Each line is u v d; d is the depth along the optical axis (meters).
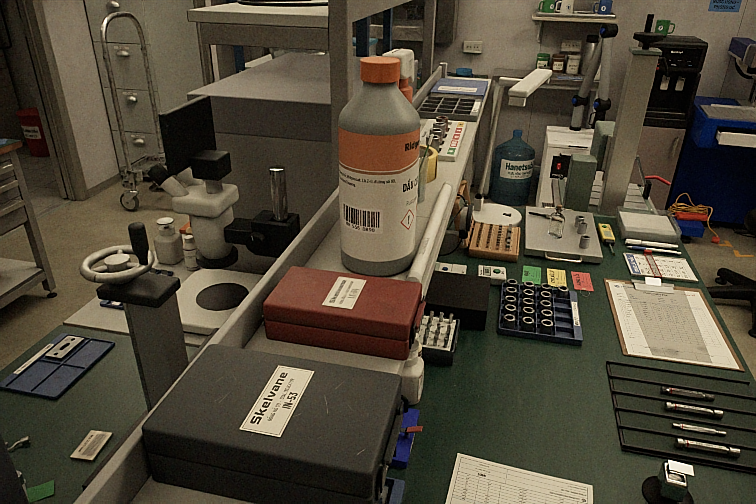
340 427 0.367
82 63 3.711
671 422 0.991
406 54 0.635
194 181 1.219
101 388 1.082
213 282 1.376
